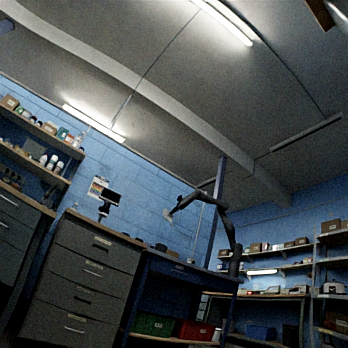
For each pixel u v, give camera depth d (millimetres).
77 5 1878
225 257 4254
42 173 1553
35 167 1497
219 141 3054
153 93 2657
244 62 2110
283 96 2296
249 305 3330
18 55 2608
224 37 1928
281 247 3275
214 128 3092
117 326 1095
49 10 1964
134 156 2276
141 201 2153
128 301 1742
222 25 1817
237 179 3972
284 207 3814
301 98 2217
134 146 3954
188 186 2540
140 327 1267
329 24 181
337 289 1966
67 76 2863
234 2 1573
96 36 2222
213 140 2985
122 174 2135
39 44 2108
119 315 1126
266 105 2494
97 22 2048
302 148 2864
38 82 3059
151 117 3235
